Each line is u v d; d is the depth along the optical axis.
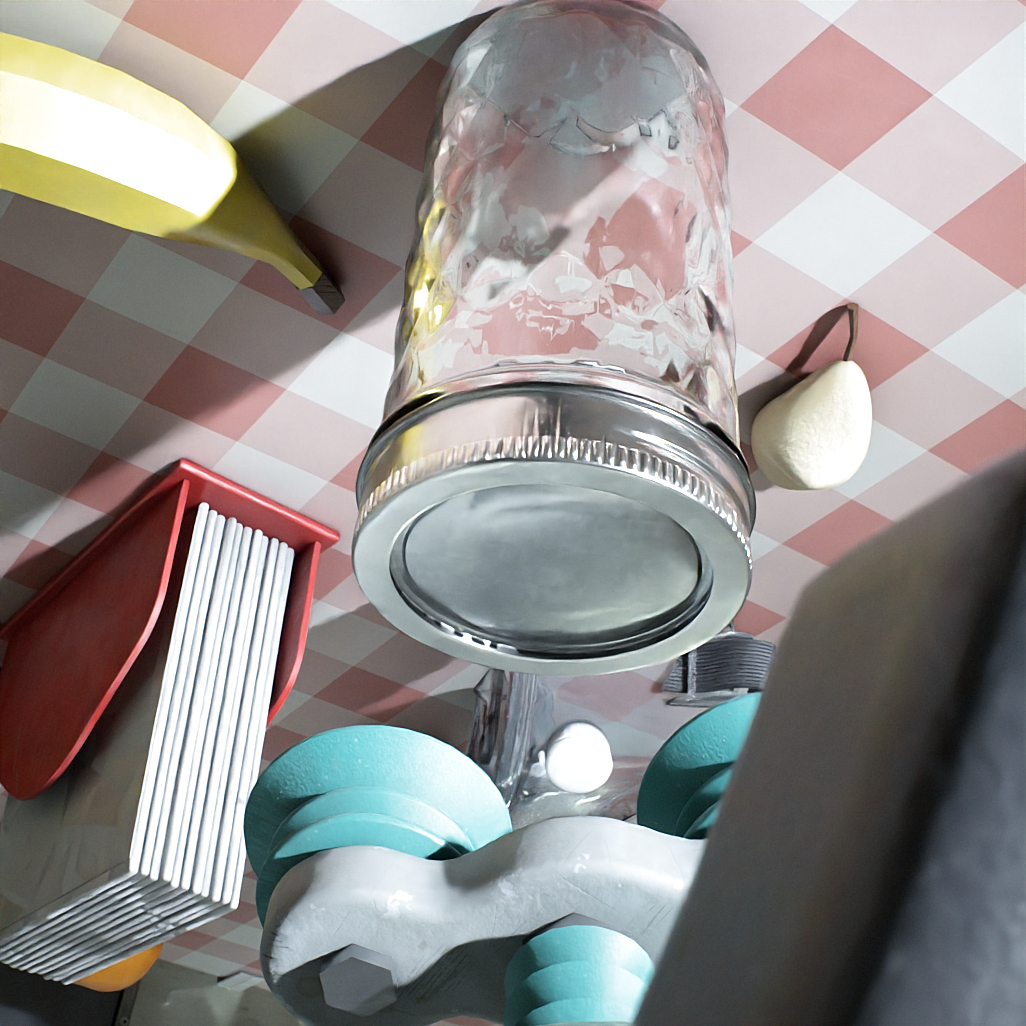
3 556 0.552
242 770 0.478
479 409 0.267
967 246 0.396
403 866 0.175
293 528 0.517
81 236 0.416
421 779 0.188
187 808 0.460
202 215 0.370
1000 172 0.374
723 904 0.051
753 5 0.341
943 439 0.462
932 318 0.420
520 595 0.297
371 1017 0.177
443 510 0.277
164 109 0.362
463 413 0.268
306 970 0.174
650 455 0.263
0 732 0.554
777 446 0.442
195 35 0.358
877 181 0.381
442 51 0.359
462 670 0.594
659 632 0.304
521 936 0.171
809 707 0.051
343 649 0.587
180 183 0.363
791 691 0.055
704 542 0.274
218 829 0.465
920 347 0.430
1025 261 0.399
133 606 0.488
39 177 0.352
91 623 0.516
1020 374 0.435
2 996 1.327
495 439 0.262
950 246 0.397
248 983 0.922
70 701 0.503
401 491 0.269
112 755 0.482
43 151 0.346
